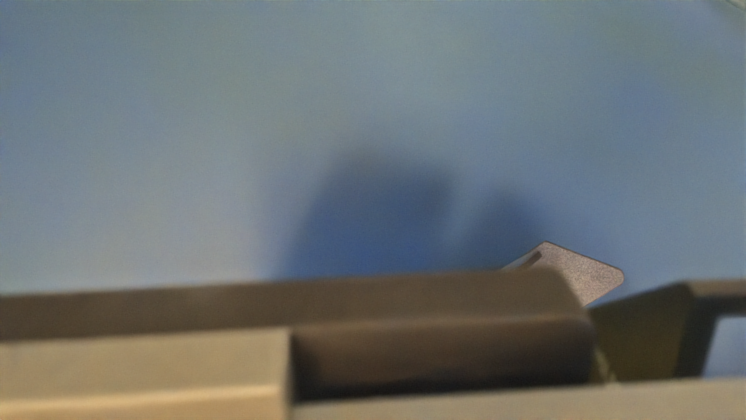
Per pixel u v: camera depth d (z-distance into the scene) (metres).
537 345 0.050
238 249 0.182
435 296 0.051
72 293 0.053
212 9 0.186
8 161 0.182
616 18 0.189
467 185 0.184
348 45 0.187
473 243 0.183
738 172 0.185
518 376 0.052
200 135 0.184
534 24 0.188
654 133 0.186
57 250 0.181
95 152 0.183
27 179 0.182
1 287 0.180
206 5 0.186
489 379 0.052
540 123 0.186
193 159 0.183
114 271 0.181
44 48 0.184
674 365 0.063
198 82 0.185
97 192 0.182
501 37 0.187
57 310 0.051
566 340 0.050
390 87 0.186
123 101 0.184
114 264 0.181
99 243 0.181
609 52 0.187
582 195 0.184
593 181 0.185
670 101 0.186
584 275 0.162
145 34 0.185
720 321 0.182
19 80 0.184
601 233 0.184
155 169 0.183
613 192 0.184
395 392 0.052
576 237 0.183
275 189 0.183
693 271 0.183
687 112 0.186
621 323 0.075
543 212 0.184
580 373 0.052
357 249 0.183
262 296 0.052
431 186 0.184
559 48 0.187
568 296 0.051
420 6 0.188
